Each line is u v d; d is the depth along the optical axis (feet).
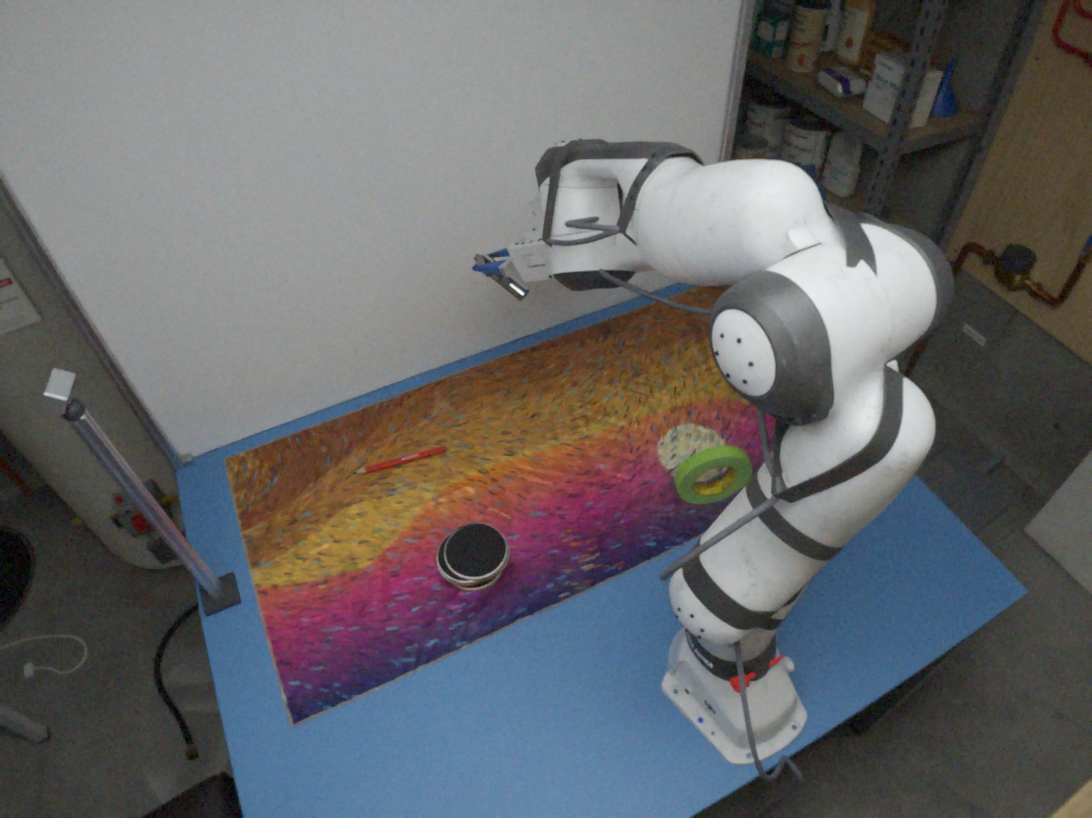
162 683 5.723
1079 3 4.620
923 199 6.933
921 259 1.720
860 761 5.234
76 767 5.252
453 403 4.538
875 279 1.626
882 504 1.848
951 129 5.736
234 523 3.952
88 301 3.302
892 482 1.756
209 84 2.918
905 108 5.269
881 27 6.563
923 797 5.019
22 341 4.276
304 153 3.342
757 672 2.889
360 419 4.464
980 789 5.023
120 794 5.126
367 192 3.647
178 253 3.373
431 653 3.421
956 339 7.198
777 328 1.554
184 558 3.279
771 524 2.051
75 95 2.679
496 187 4.002
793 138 7.410
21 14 2.385
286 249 3.648
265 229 3.515
